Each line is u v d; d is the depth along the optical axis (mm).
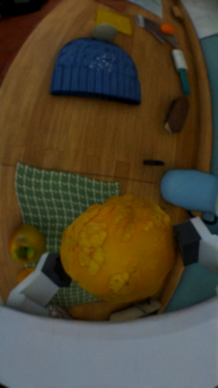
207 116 451
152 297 566
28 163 269
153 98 374
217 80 387
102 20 233
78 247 61
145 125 377
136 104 343
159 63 361
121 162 365
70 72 233
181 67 367
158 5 276
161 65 366
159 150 414
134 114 356
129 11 252
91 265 55
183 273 532
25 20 525
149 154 399
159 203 450
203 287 429
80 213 340
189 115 458
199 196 319
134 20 275
